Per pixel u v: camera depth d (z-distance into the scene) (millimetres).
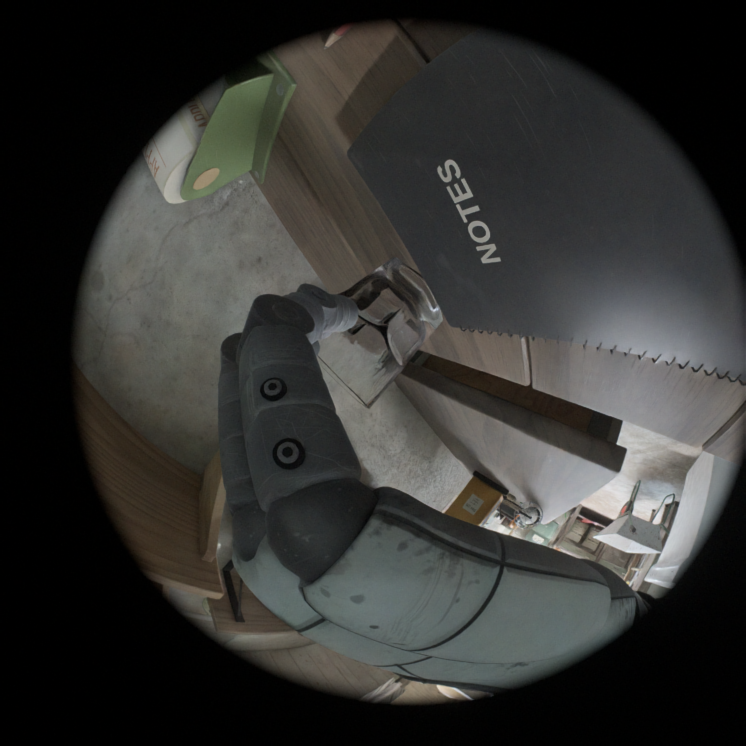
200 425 255
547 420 242
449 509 658
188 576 82
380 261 189
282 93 64
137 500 92
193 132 60
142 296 152
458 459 810
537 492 424
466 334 188
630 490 1366
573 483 251
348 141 97
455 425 442
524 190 63
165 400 206
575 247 66
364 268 218
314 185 153
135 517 73
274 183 186
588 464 188
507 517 796
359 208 148
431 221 107
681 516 435
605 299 71
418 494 739
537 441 240
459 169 72
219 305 248
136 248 121
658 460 898
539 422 246
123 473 93
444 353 242
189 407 239
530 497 516
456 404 341
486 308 131
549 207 62
